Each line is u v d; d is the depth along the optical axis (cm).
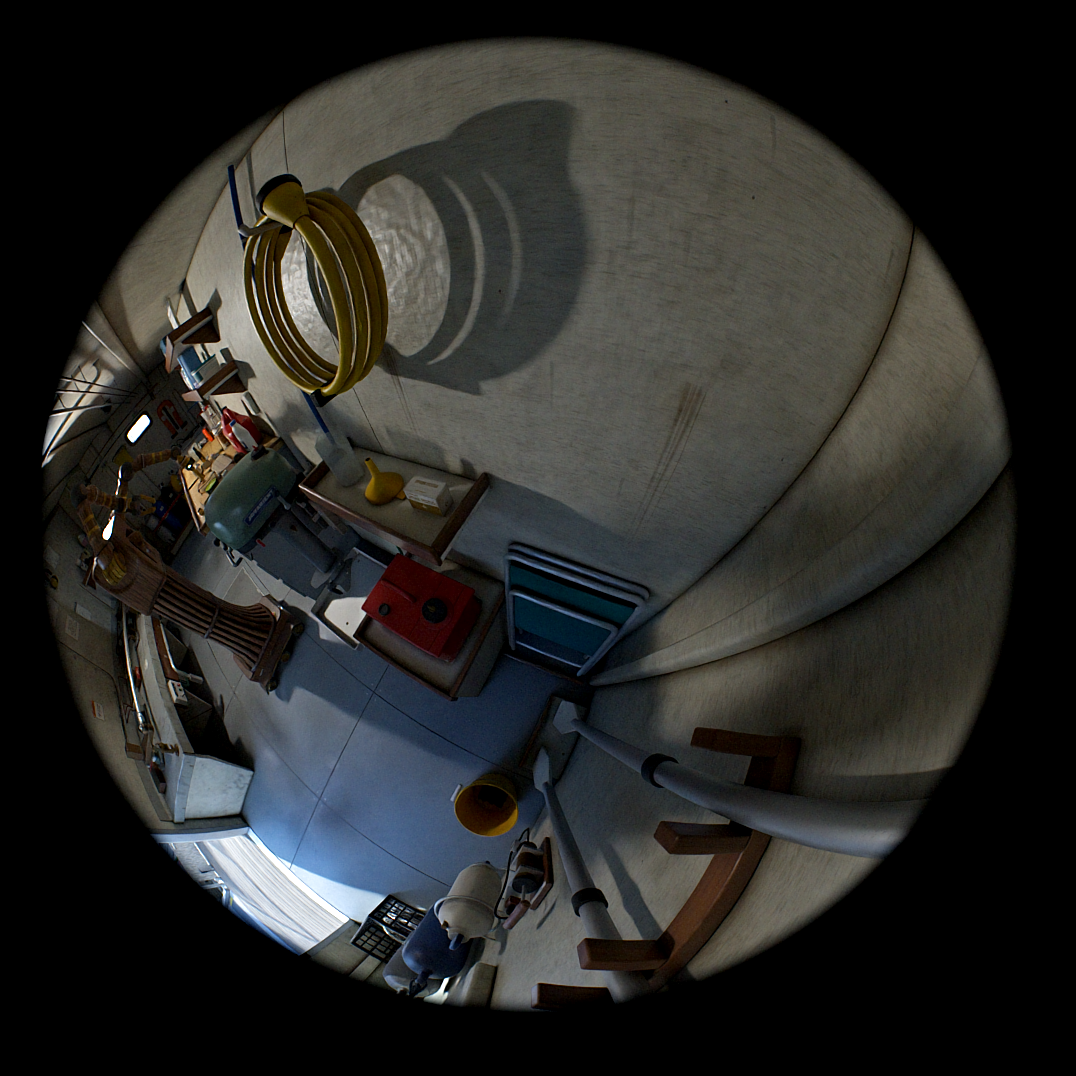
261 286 22.5
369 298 23.7
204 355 67.4
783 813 6.3
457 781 92.6
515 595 86.0
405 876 53.5
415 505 55.5
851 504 16.2
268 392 69.2
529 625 98.7
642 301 22.0
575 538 63.3
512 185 14.8
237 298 33.8
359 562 159.1
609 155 9.6
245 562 162.0
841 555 13.8
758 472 30.5
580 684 118.8
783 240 9.2
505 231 19.9
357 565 157.8
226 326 44.6
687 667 41.8
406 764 95.7
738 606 35.2
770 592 23.4
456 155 11.6
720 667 33.1
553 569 71.9
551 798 50.2
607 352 28.5
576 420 38.5
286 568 119.4
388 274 27.3
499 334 31.7
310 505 91.3
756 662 25.2
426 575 94.2
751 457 29.6
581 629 84.5
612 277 21.1
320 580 112.4
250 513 63.1
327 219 13.1
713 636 32.7
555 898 23.3
